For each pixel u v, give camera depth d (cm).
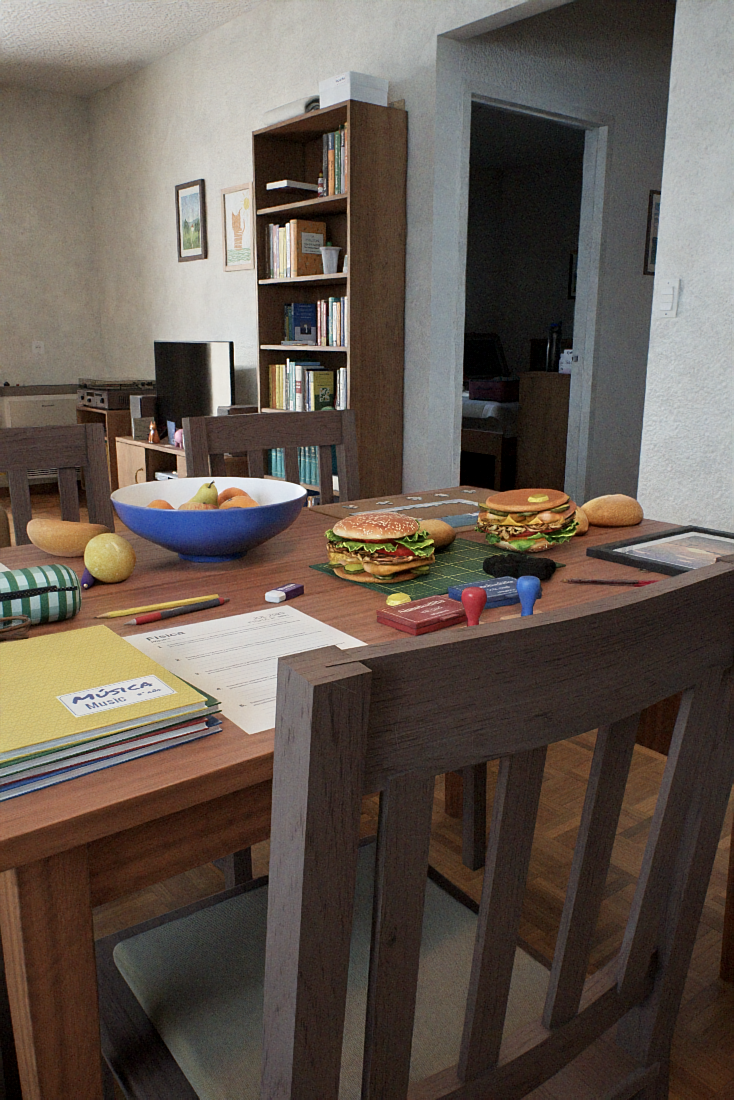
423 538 118.2
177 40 475.0
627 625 54.5
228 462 434.7
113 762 68.1
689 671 60.9
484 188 823.1
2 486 604.4
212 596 110.6
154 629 99.7
